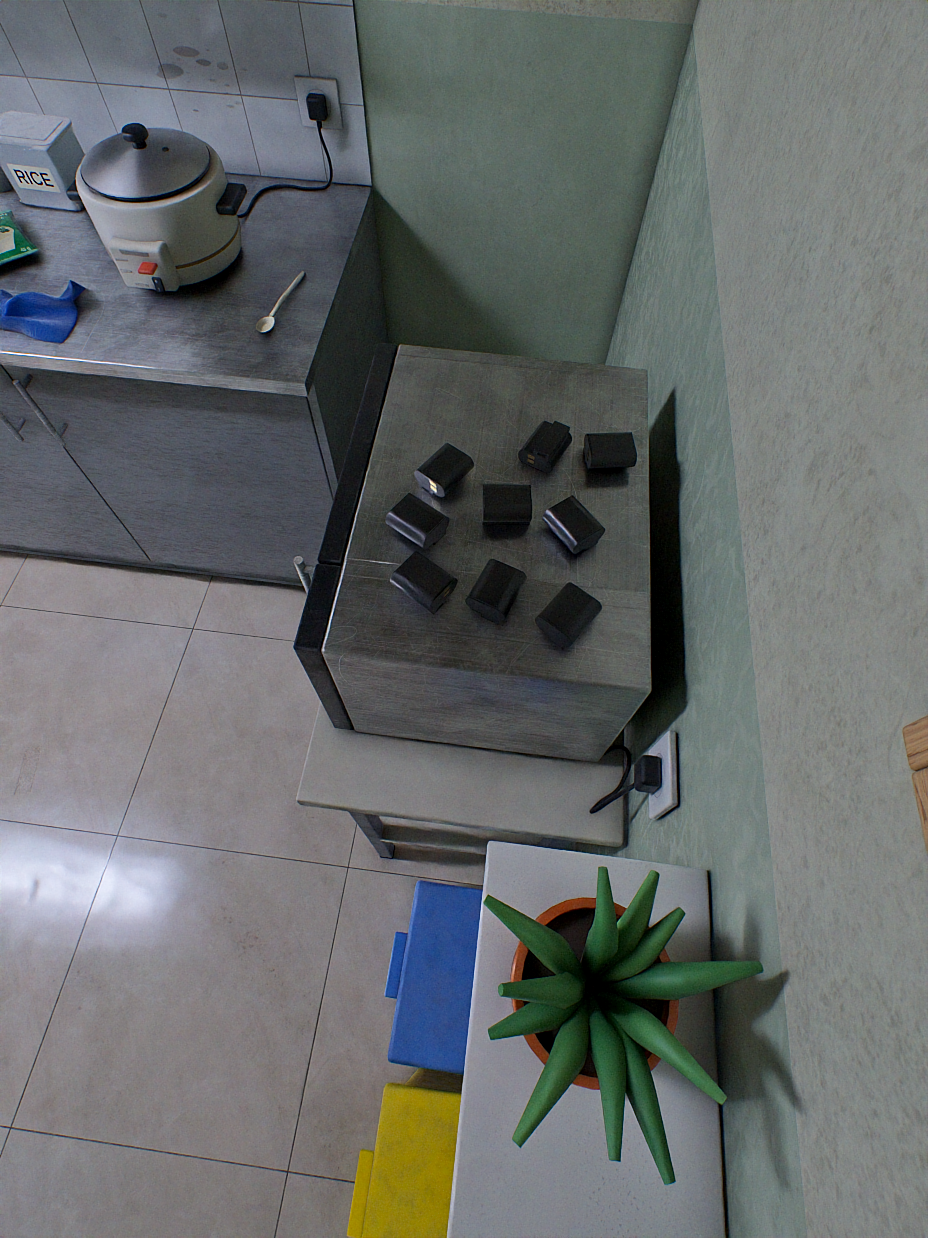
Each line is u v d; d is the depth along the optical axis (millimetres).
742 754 538
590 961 431
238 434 1312
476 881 1590
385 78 1229
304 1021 1446
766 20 706
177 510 1586
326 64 1217
